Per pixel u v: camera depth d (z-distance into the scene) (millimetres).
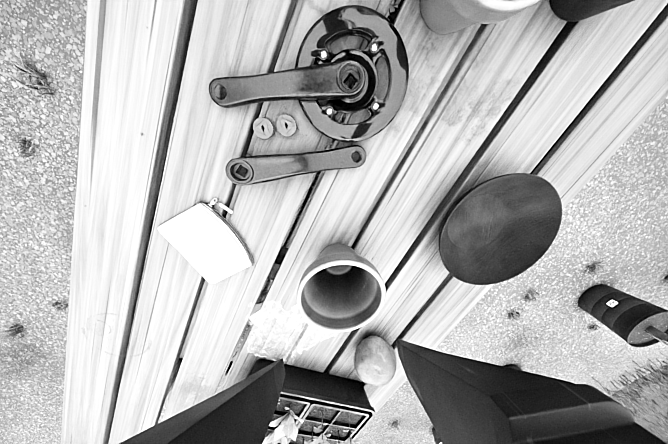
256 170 250
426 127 275
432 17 209
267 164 250
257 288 354
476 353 1657
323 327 265
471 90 261
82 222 292
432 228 332
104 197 281
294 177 287
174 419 66
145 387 430
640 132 1068
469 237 340
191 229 292
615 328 1298
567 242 1302
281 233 318
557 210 281
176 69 240
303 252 333
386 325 407
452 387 66
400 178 297
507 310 1496
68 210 1031
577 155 301
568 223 1249
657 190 1203
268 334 396
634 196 1208
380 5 224
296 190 294
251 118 257
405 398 1829
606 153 303
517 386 53
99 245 306
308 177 289
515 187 290
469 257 344
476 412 57
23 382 1457
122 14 214
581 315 1568
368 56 229
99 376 409
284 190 293
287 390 373
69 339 369
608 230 1288
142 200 286
